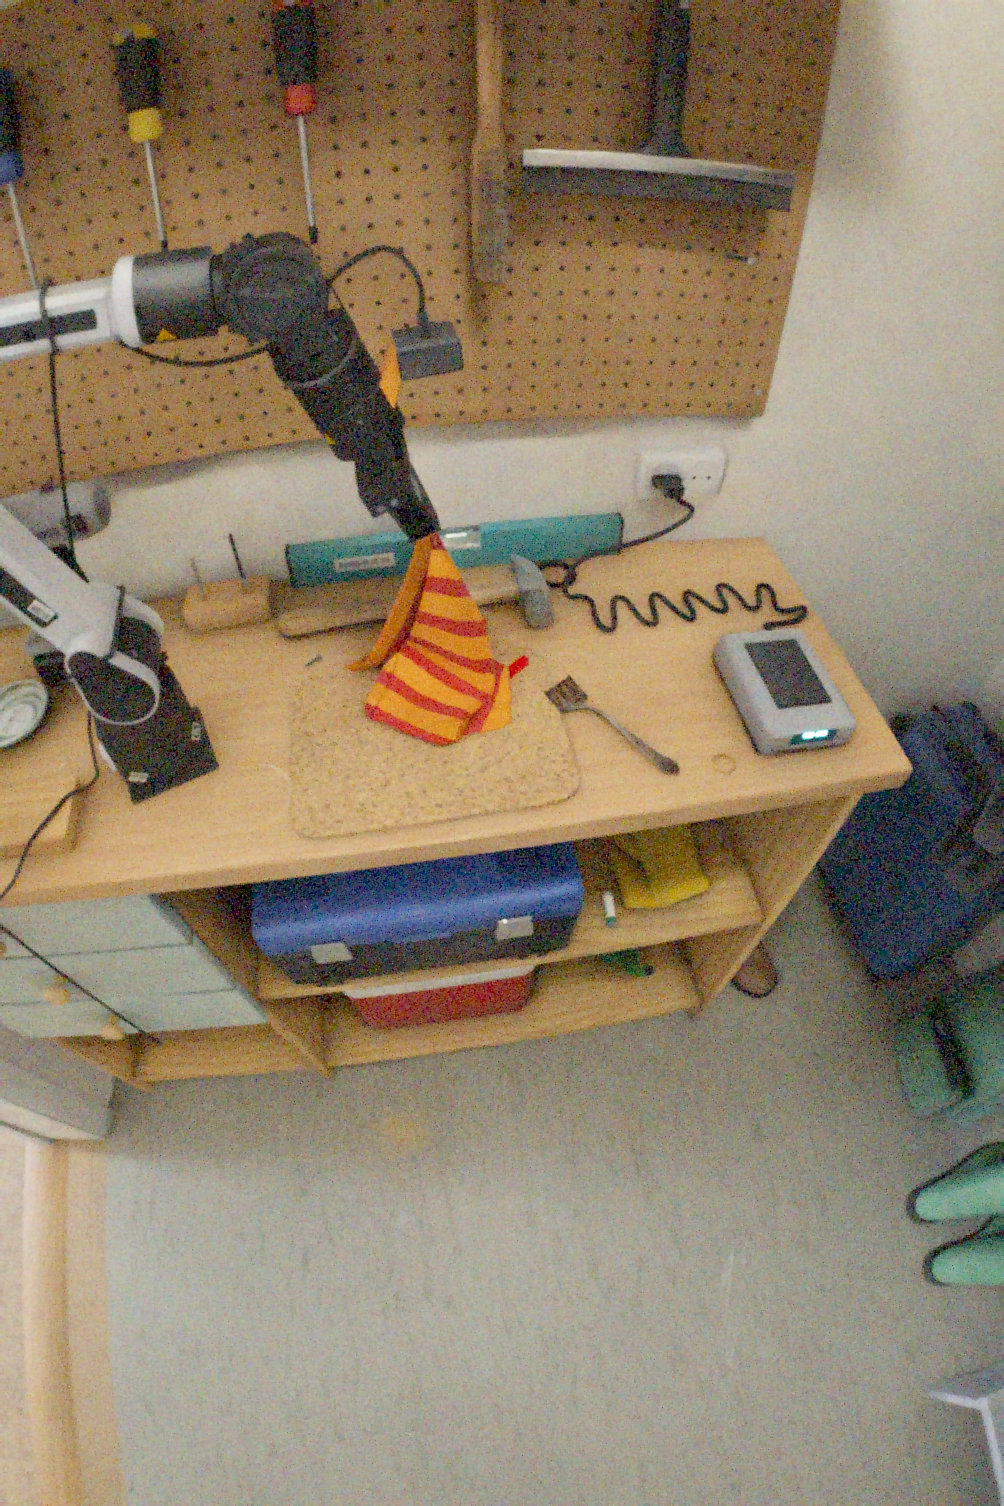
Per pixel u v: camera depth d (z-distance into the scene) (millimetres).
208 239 489
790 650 679
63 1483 707
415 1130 1223
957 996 1169
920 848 1161
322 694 683
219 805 603
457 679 675
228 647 733
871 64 430
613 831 623
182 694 592
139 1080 1168
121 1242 1039
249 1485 778
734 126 472
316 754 636
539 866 820
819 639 755
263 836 585
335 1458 830
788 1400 893
